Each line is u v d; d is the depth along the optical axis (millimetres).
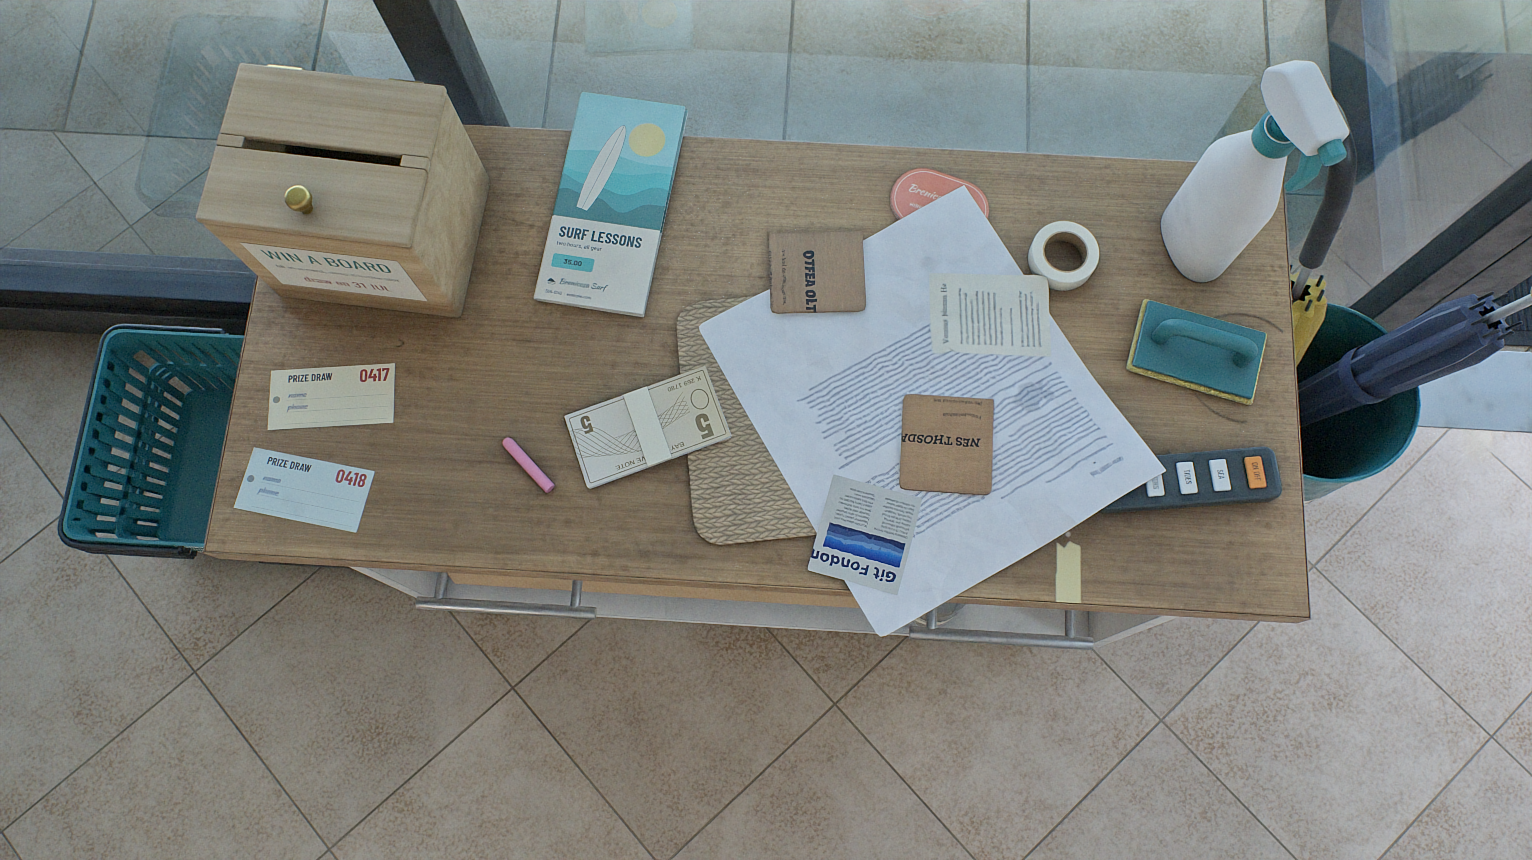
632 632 1750
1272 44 2006
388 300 1051
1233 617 1009
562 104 1989
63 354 1878
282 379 1059
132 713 1726
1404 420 1351
